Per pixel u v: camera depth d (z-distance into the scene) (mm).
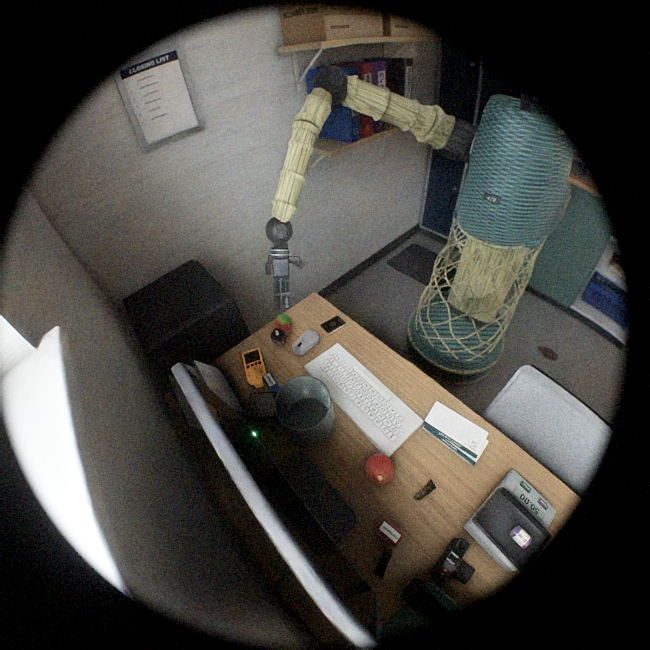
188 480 668
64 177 815
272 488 423
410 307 2013
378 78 1074
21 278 444
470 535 581
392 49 1320
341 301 2141
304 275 1896
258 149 1225
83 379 487
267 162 1289
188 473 704
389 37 972
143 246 1136
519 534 493
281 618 520
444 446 721
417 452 722
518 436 756
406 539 600
